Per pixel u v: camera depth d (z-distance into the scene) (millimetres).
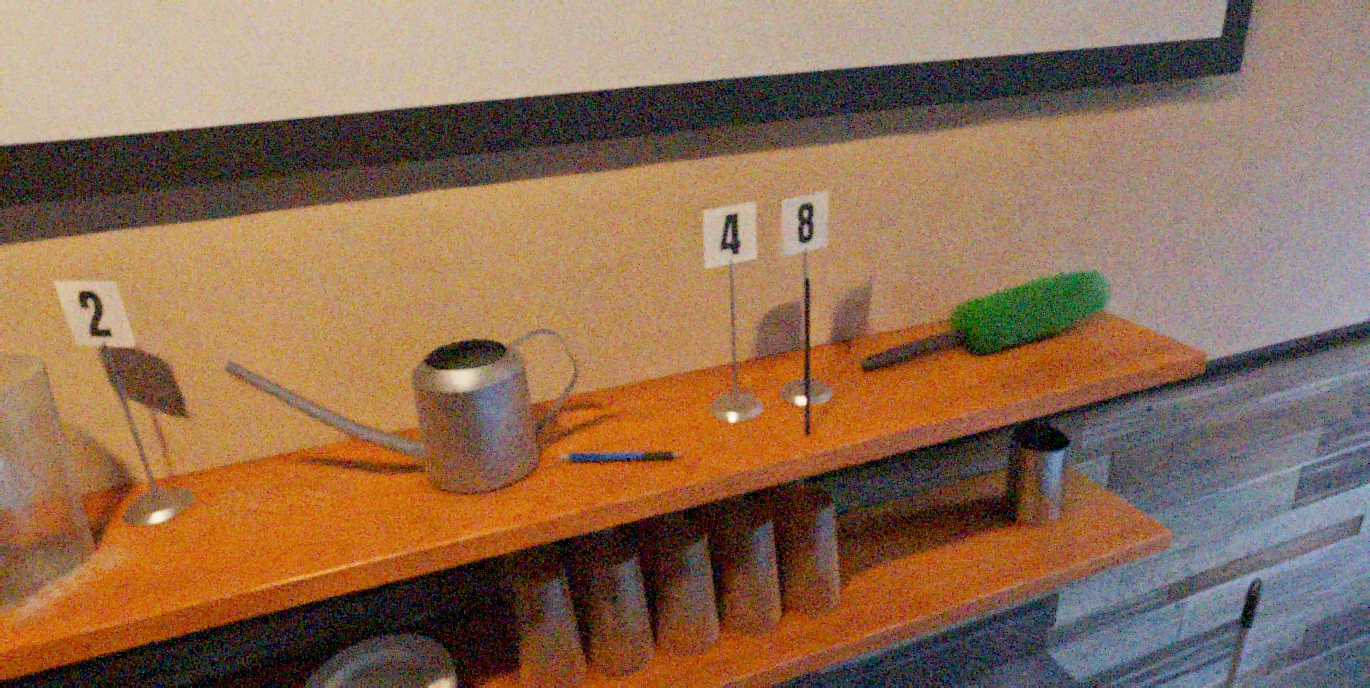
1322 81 1468
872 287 1270
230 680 1092
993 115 1245
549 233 1067
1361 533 2003
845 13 1064
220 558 841
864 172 1199
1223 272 1540
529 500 914
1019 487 1314
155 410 970
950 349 1228
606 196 1077
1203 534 1770
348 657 1070
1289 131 1480
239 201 929
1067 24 1188
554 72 963
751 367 1204
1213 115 1402
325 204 962
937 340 1192
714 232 993
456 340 1070
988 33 1148
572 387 991
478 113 949
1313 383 1738
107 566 837
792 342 1252
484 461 919
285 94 874
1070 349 1208
